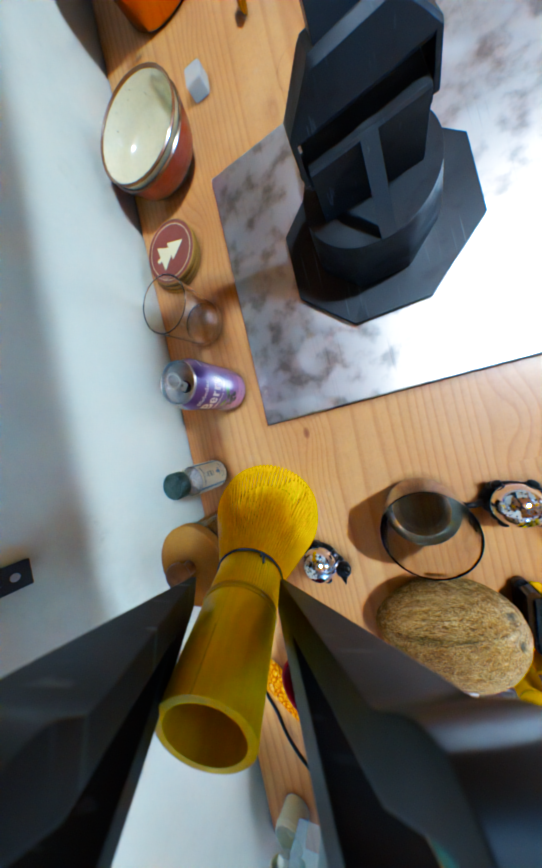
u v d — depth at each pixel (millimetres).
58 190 371
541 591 270
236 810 411
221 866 369
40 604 261
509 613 245
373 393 337
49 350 317
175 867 317
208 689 63
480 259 283
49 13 422
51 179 365
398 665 52
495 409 295
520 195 266
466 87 278
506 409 291
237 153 404
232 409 440
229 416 444
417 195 234
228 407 403
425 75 179
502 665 228
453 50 280
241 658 72
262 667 75
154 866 298
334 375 356
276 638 436
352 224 258
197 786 363
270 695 449
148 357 450
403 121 196
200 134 429
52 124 385
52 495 289
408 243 265
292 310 374
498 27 264
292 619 79
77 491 311
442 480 321
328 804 51
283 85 368
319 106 181
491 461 300
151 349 460
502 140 269
